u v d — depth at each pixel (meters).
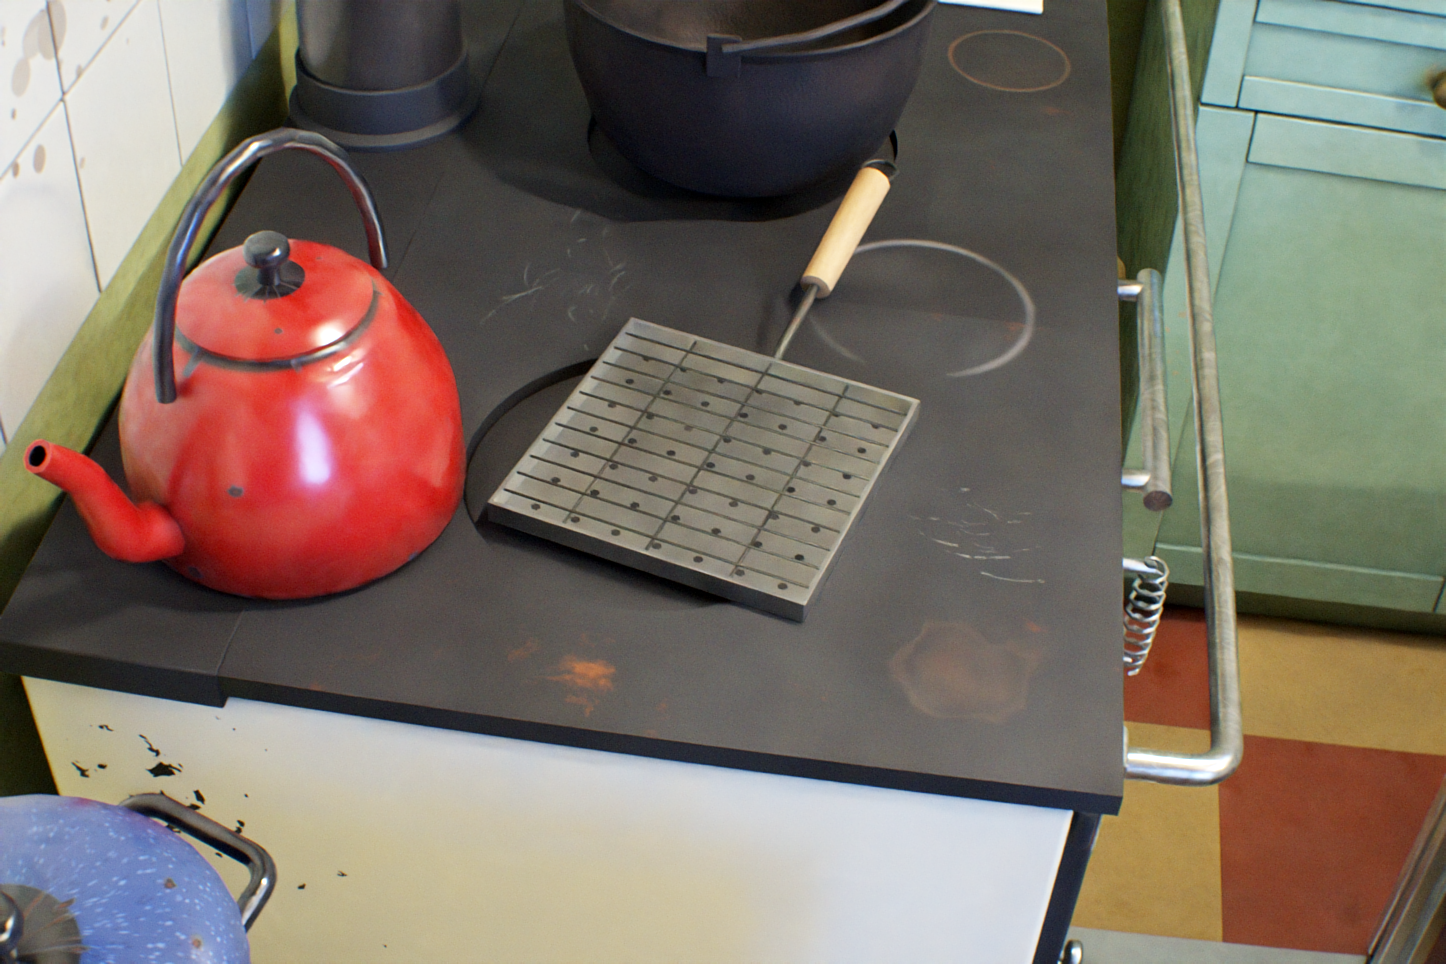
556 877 1.102
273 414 0.996
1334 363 1.951
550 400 1.202
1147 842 2.006
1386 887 1.960
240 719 1.052
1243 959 1.892
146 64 1.257
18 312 1.117
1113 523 1.119
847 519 1.114
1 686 1.175
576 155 1.393
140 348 1.049
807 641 1.044
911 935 1.088
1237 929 1.922
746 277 1.287
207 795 1.104
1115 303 1.278
